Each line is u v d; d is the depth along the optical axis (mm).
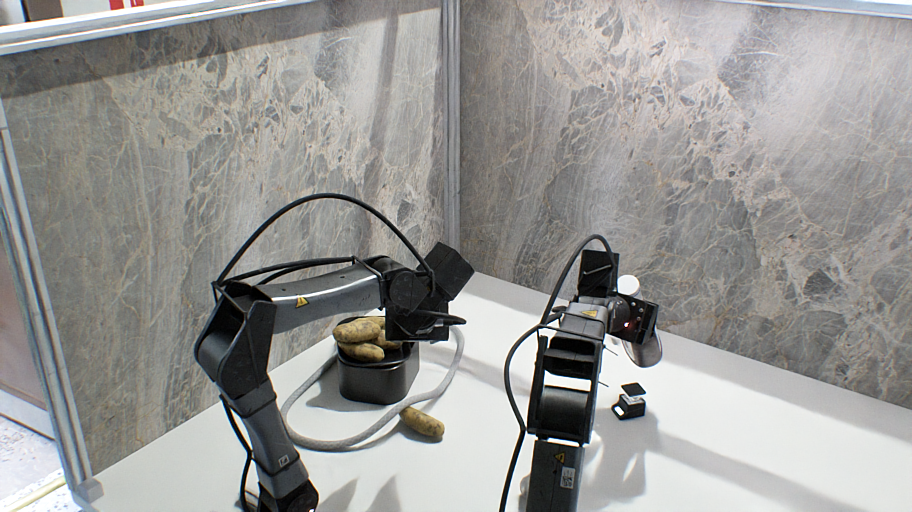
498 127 1980
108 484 1439
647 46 1690
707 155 1696
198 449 1524
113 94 1303
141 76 1335
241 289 1076
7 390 2838
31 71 1191
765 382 1719
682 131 1710
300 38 1590
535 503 1008
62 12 2094
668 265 1840
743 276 1744
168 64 1370
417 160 1990
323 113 1692
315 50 1629
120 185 1355
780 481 1445
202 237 1520
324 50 1649
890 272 1565
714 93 1643
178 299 1511
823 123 1541
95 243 1345
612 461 1493
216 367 1023
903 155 1480
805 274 1663
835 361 1690
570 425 1005
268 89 1557
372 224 1913
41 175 1242
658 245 1837
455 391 1691
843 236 1593
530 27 1834
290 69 1589
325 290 1097
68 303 1333
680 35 1642
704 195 1731
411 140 1951
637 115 1757
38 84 1203
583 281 1305
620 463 1488
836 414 1620
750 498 1406
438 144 2043
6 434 2847
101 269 1366
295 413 1624
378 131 1846
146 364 1490
